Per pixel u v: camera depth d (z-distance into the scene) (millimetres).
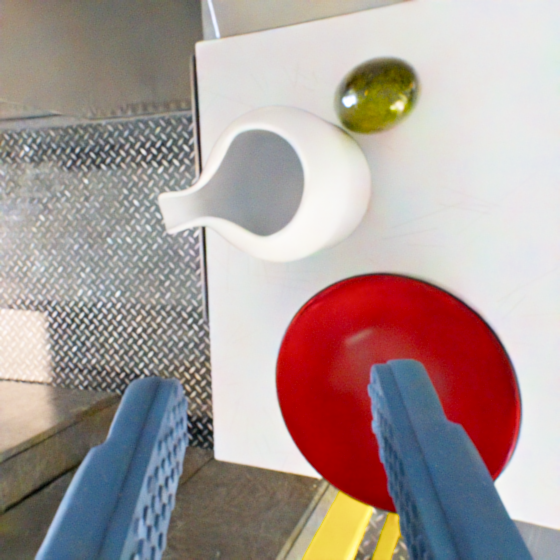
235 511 1178
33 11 770
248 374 364
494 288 297
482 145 291
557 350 289
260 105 338
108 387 1715
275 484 1282
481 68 288
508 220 291
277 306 349
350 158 256
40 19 799
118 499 88
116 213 1626
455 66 292
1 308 1854
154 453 98
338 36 314
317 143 236
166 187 1546
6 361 1873
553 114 278
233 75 343
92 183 1647
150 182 1566
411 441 94
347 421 306
